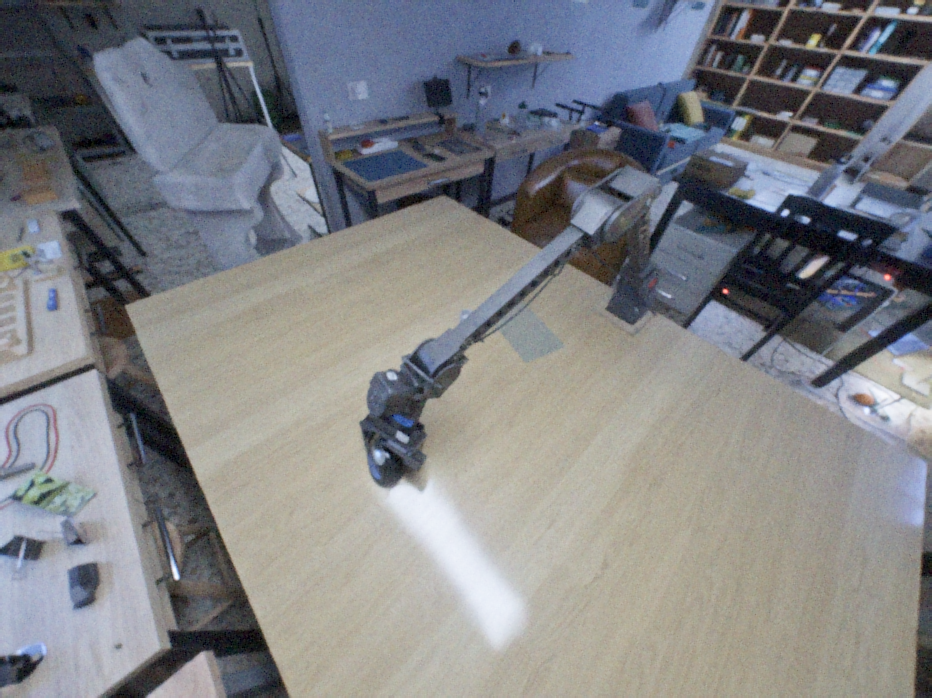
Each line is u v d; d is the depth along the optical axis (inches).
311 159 80.73
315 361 32.66
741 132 191.94
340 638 19.38
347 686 18.11
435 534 23.27
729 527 24.76
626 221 22.11
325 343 34.28
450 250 47.20
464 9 77.07
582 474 26.76
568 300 41.36
